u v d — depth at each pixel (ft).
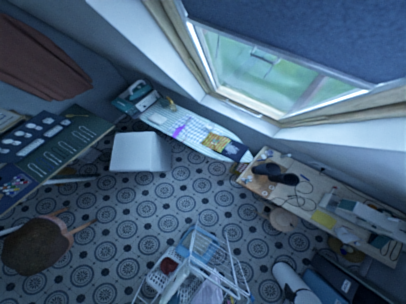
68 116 4.854
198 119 4.368
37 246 4.454
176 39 1.652
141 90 3.946
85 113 4.925
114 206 6.170
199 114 5.268
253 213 6.103
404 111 0.942
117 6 1.065
